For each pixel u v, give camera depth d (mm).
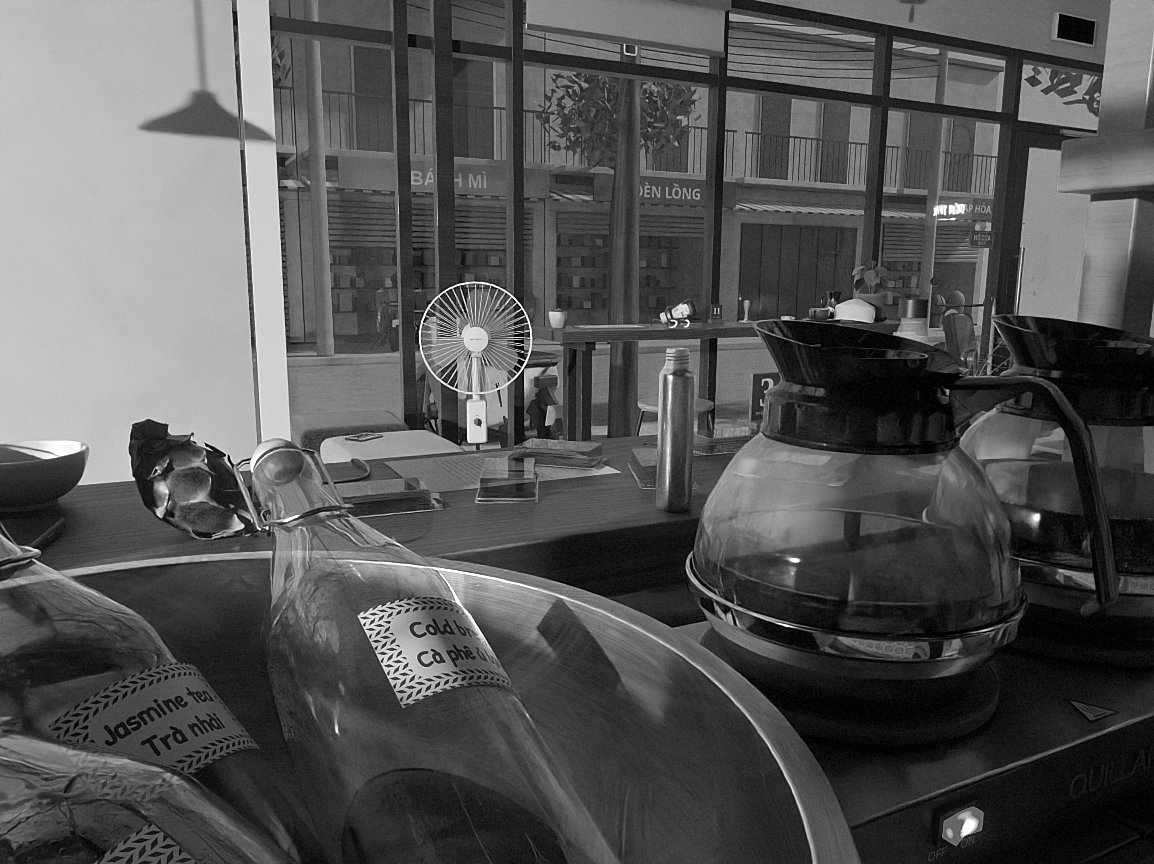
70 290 2960
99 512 820
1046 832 388
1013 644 482
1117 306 683
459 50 3453
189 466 715
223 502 726
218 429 3247
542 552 748
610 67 3755
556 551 754
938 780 358
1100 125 684
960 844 360
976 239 4936
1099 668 462
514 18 3530
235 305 3204
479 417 3386
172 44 2977
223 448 3266
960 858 362
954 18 4588
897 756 376
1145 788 420
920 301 1186
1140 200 665
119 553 702
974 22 4657
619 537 781
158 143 3007
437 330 3581
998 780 365
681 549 814
